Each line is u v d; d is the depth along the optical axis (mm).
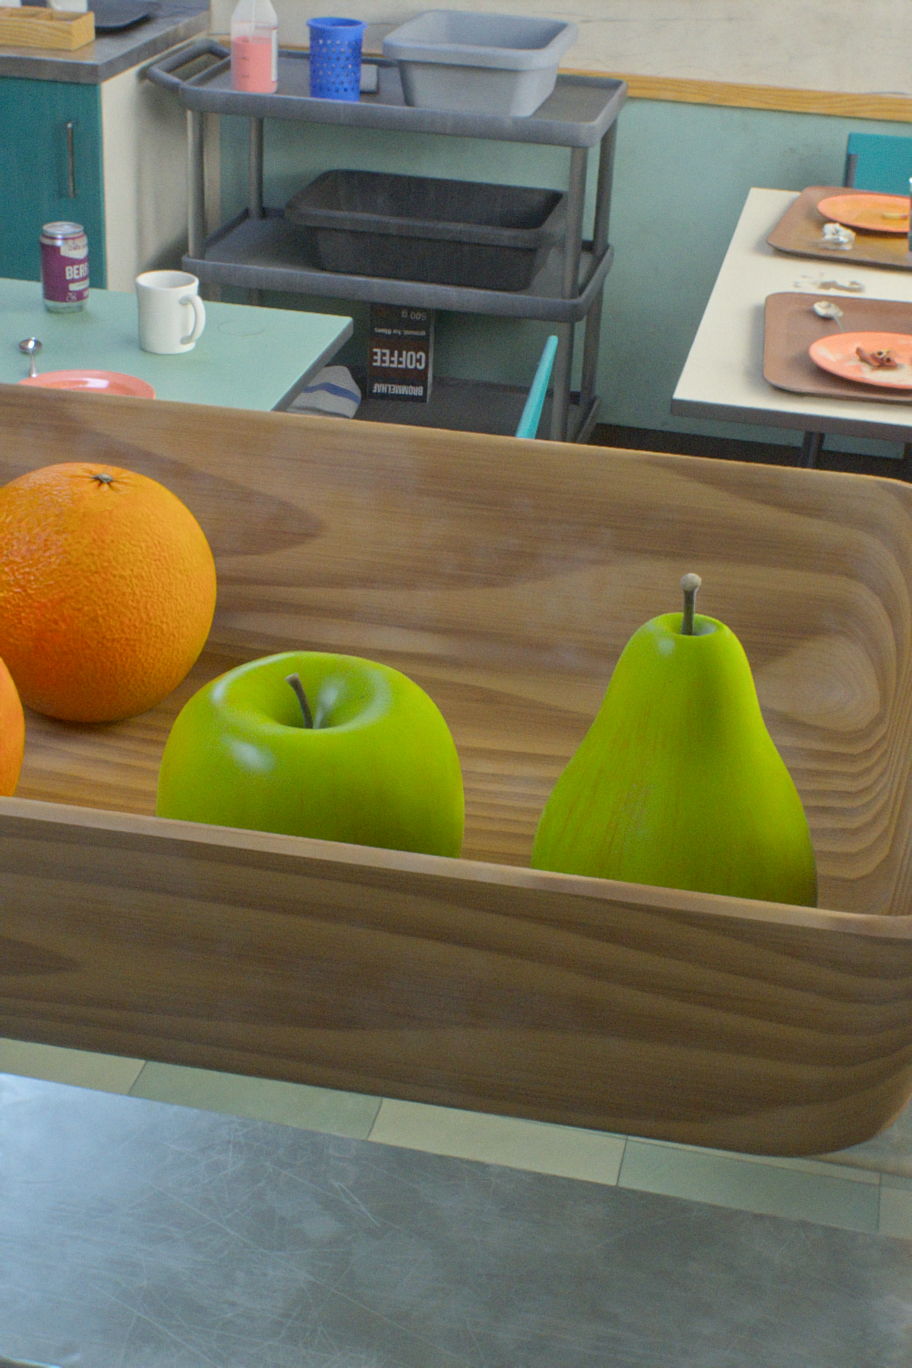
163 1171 1087
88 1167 1087
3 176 3859
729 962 414
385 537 646
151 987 452
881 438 2656
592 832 457
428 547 645
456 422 4259
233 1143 1109
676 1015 426
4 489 585
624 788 454
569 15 4111
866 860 552
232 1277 1020
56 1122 1118
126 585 566
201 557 589
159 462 652
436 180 4208
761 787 455
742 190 4181
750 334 2951
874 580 621
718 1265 1043
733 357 2853
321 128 4315
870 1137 450
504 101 3793
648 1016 428
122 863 430
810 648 633
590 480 630
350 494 644
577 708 625
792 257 3328
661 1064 436
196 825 424
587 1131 2515
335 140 4320
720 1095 438
